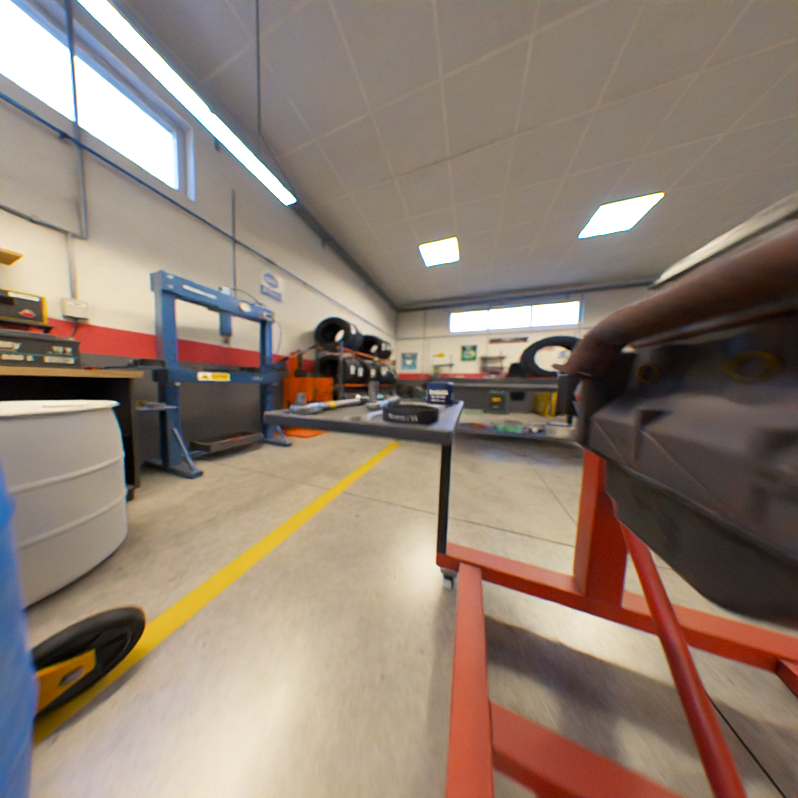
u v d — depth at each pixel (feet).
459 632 1.424
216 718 1.265
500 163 7.081
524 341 16.853
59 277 3.852
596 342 0.905
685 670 0.998
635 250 11.415
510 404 17.465
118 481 2.440
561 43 4.584
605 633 1.741
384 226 10.022
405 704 1.334
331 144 6.614
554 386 6.464
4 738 0.655
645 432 0.773
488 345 17.807
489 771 0.913
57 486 1.916
